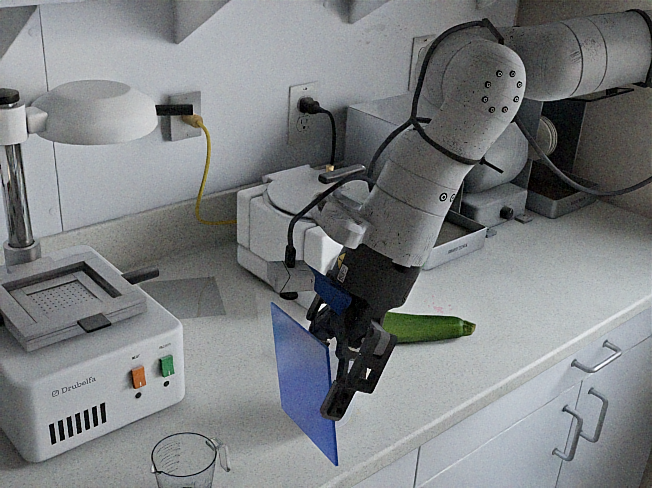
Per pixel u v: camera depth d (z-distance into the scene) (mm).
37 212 1209
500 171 695
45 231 1230
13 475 903
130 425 993
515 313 1295
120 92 1048
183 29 1221
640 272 1453
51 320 919
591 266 1464
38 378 869
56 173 1207
